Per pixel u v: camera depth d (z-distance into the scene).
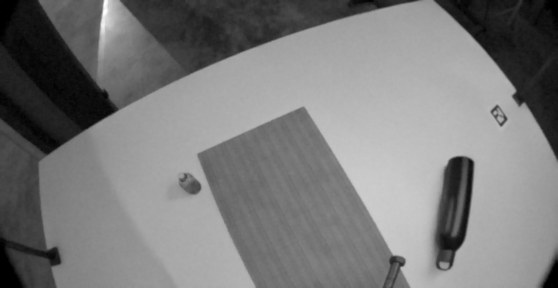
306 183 0.679
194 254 0.608
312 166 0.698
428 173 0.675
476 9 2.439
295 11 2.304
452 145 0.707
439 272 0.551
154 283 0.570
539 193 0.601
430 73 0.828
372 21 0.946
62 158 0.738
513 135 0.709
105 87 2.036
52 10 3.095
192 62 2.075
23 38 0.848
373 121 0.752
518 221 0.575
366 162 0.699
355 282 0.562
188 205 0.665
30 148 0.922
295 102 0.789
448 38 0.913
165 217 0.651
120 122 0.789
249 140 0.737
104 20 2.546
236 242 0.618
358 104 0.779
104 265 0.583
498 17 2.237
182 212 0.657
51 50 1.062
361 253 0.593
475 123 0.737
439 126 0.737
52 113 0.893
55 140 1.075
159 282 0.572
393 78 0.819
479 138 0.712
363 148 0.717
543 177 0.624
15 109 0.749
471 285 0.517
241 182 0.686
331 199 0.657
